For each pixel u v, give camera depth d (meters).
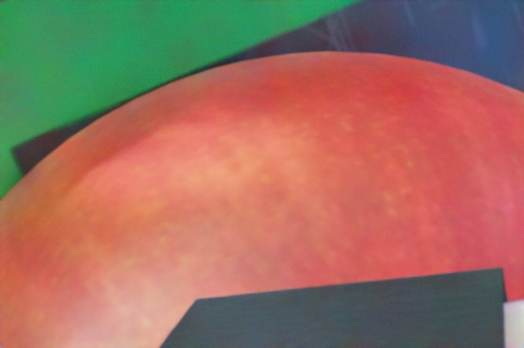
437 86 0.111
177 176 0.104
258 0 0.152
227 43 0.152
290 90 0.110
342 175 0.102
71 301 0.101
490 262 0.100
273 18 0.152
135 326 0.099
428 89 0.110
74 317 0.101
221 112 0.109
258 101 0.109
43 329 0.102
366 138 0.104
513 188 0.103
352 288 0.053
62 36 0.148
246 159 0.103
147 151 0.108
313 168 0.102
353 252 0.099
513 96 0.114
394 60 0.117
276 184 0.101
